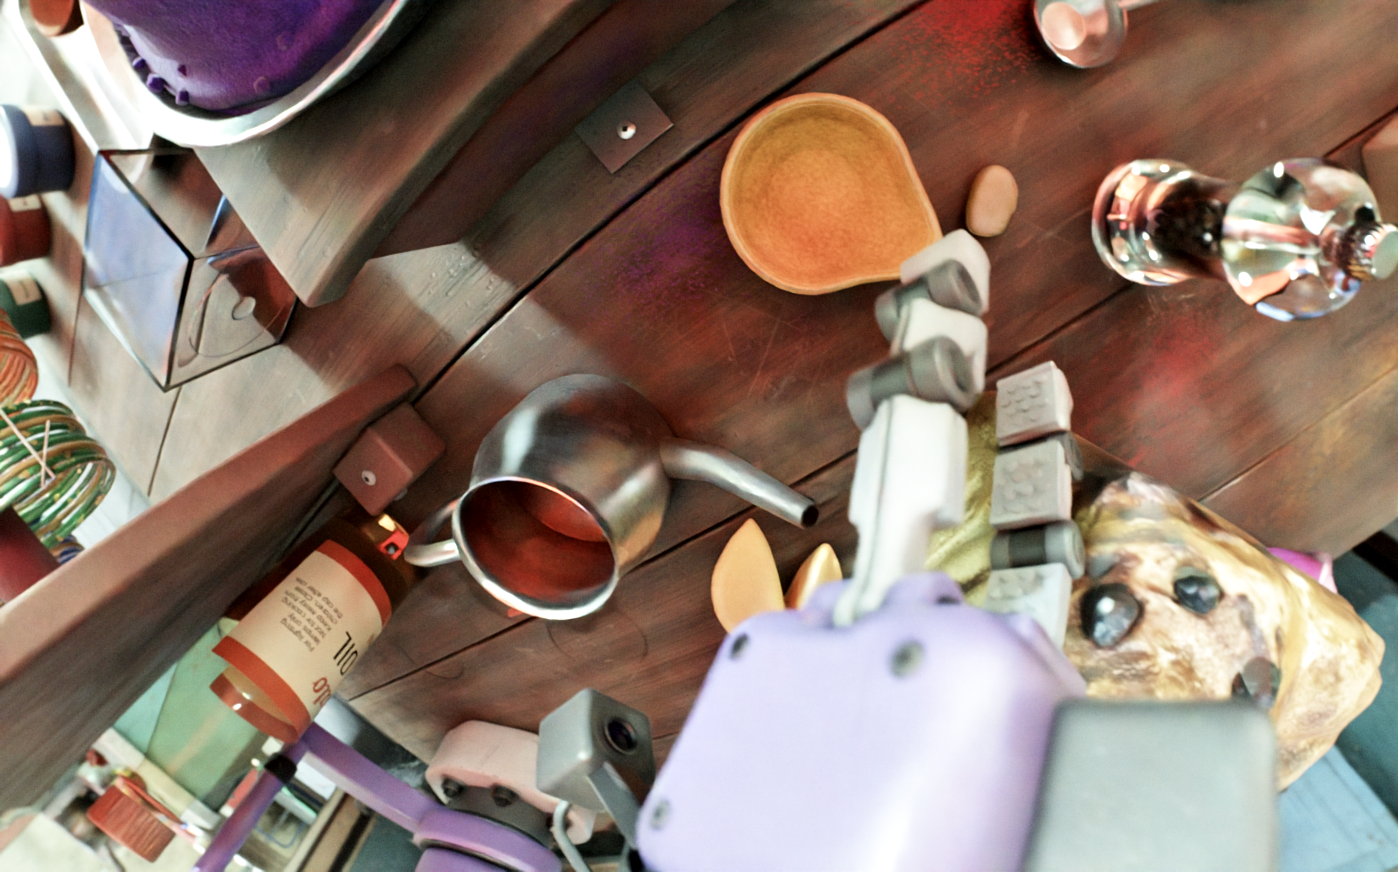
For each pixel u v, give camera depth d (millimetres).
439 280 202
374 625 232
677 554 249
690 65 151
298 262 117
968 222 154
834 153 154
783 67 147
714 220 177
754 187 160
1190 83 115
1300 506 177
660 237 182
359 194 106
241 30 65
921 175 156
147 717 711
